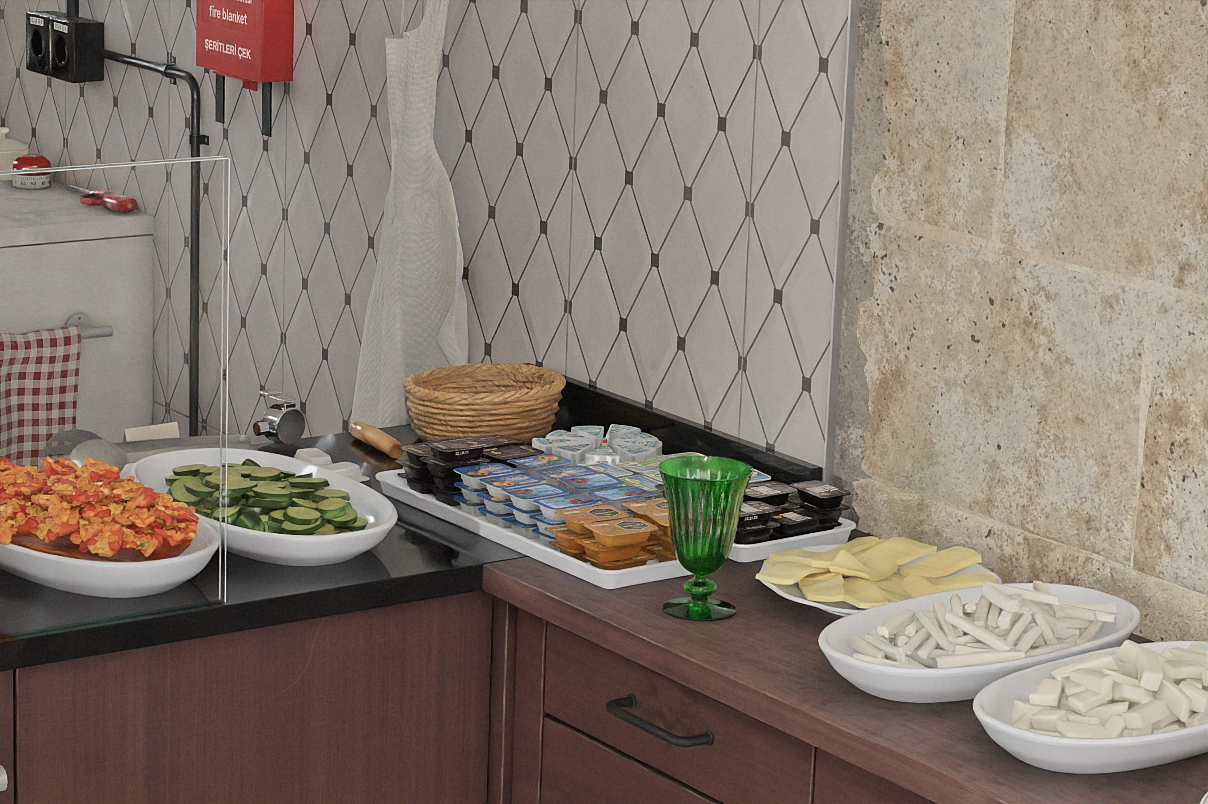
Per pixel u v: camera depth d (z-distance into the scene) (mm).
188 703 3109
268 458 3498
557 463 3468
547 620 3176
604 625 3091
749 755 2986
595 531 3206
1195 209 2988
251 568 3213
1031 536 3228
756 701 2900
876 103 3348
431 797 3314
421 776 3300
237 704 3143
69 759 3041
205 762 3136
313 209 4331
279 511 3281
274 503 3273
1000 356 3234
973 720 2832
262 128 4368
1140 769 2721
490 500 3367
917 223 3324
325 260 4319
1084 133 3099
